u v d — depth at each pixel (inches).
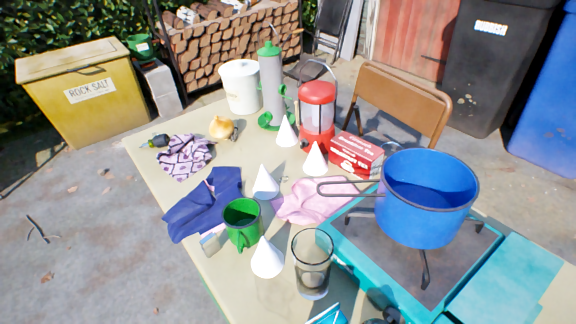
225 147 37.71
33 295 54.67
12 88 91.33
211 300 51.86
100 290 54.57
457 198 21.40
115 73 83.71
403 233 19.81
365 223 23.87
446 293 19.32
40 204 72.34
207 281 24.34
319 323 16.86
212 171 34.21
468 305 18.23
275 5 104.88
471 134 80.33
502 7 60.90
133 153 37.99
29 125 97.30
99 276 56.73
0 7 82.41
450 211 17.35
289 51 118.23
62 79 77.10
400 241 20.44
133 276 56.27
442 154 21.21
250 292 23.31
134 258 59.23
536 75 80.43
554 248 55.12
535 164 71.46
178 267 57.10
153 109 104.19
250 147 37.38
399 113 43.41
